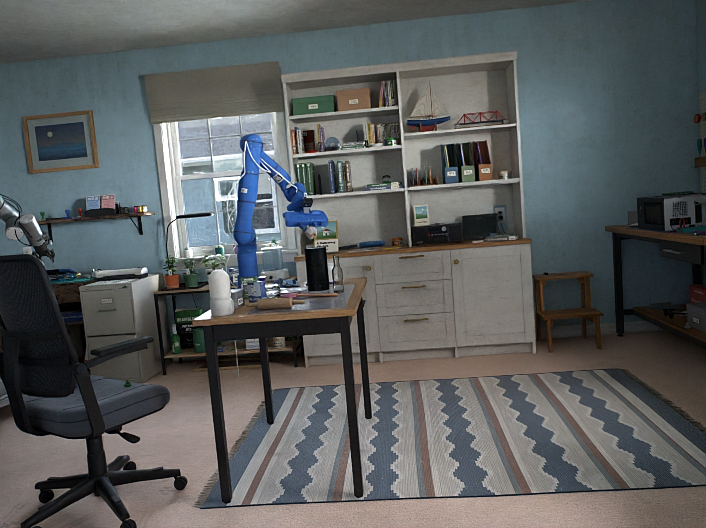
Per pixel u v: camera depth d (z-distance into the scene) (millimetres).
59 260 4878
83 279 4530
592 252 4567
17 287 2144
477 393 3481
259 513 2317
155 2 3689
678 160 4454
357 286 2862
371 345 4305
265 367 3222
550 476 2409
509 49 4460
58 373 2198
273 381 4090
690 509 2096
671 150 4450
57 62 4714
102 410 2225
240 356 4837
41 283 2112
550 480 2377
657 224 3708
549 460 2551
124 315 4259
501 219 4554
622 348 4188
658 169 4471
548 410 3124
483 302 4224
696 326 3680
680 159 4452
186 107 4629
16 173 4830
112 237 4826
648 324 4582
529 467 2502
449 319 4245
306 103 4345
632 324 4589
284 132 4626
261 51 4592
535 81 4470
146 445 3116
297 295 2654
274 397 3722
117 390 2459
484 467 2536
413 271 4237
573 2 4389
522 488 2332
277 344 4439
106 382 2599
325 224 2829
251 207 2829
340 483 2500
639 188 4494
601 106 4454
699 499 2156
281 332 2325
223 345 4686
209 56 4624
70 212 4830
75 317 4510
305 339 4335
